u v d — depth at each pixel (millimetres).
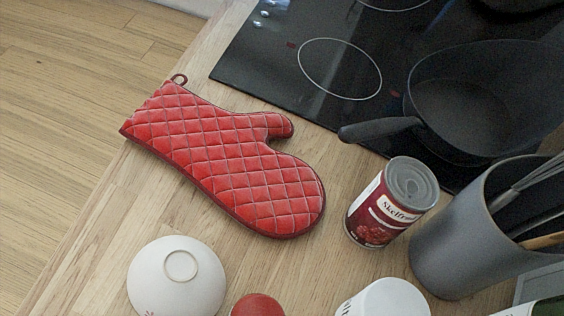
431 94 616
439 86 622
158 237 530
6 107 1669
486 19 664
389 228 481
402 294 440
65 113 1668
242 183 526
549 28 653
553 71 586
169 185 553
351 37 651
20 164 1590
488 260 409
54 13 1854
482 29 660
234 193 522
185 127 548
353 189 563
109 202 542
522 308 357
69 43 1790
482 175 401
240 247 531
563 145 603
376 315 432
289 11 662
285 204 520
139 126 546
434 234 474
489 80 616
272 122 557
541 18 658
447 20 667
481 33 658
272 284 518
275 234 518
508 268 404
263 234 520
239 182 527
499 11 661
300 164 539
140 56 1776
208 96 599
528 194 440
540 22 657
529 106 594
